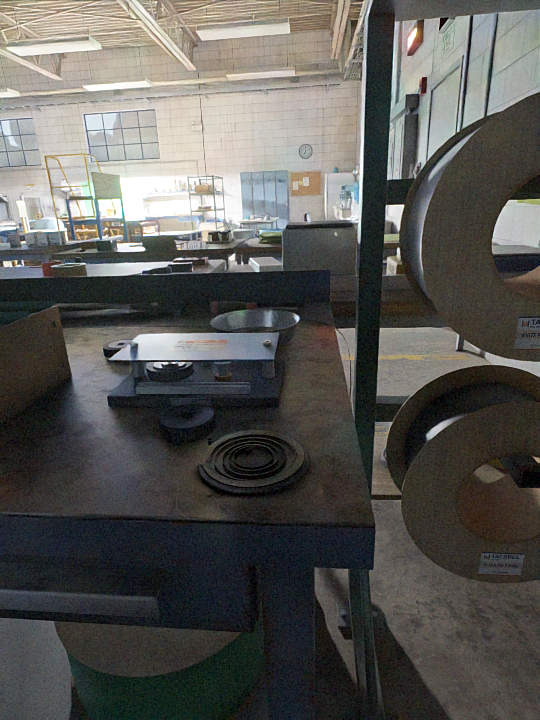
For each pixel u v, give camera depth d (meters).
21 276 1.665
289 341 0.760
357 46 8.697
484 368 0.972
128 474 0.403
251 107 11.270
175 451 0.437
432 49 4.377
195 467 0.409
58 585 0.417
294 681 0.444
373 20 0.805
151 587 0.410
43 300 1.104
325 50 10.696
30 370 0.557
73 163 12.165
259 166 11.724
